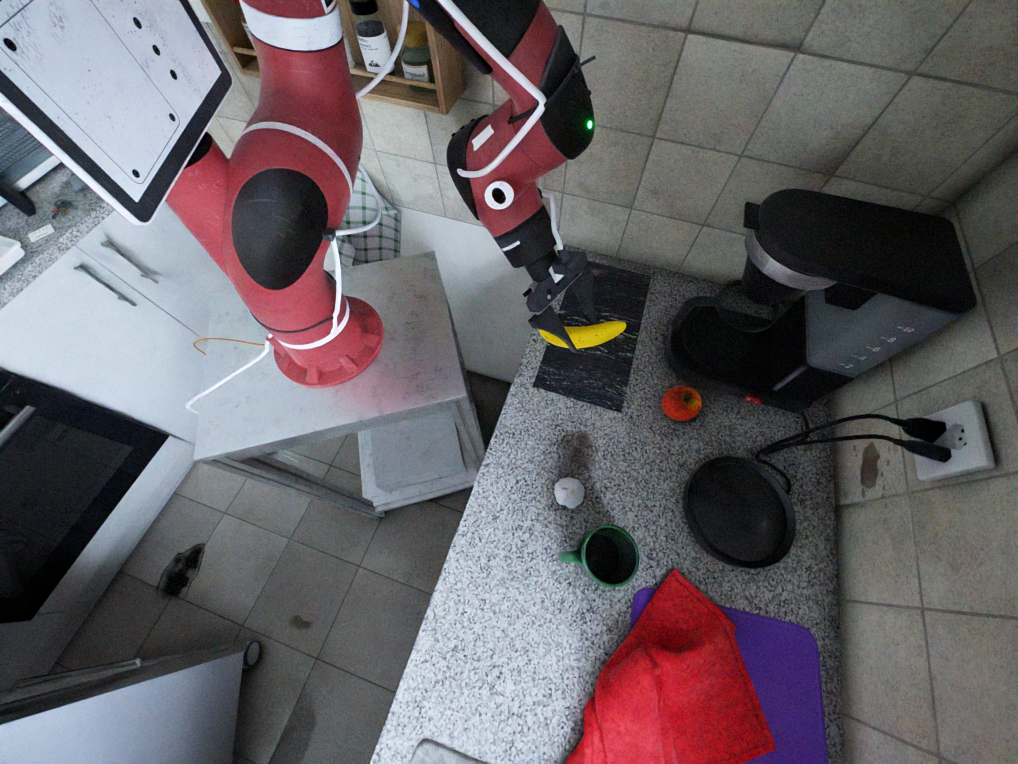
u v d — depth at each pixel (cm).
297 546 143.8
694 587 59.3
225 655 112.8
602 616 58.2
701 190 71.3
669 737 49.5
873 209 52.0
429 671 54.7
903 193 61.0
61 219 95.0
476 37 28.7
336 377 70.5
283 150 42.9
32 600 106.4
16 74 24.8
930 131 53.3
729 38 51.8
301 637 130.7
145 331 120.0
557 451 69.8
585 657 55.8
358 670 126.8
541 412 73.3
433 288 81.6
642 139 66.8
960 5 42.7
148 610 133.2
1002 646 38.2
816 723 52.4
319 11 42.6
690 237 80.8
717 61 54.3
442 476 142.0
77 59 28.6
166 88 36.3
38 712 67.3
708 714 52.5
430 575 140.2
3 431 87.5
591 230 87.4
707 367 73.7
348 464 158.2
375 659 128.3
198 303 134.0
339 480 155.2
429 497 139.9
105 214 99.1
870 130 55.4
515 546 62.5
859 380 69.2
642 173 72.2
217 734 105.6
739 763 50.1
